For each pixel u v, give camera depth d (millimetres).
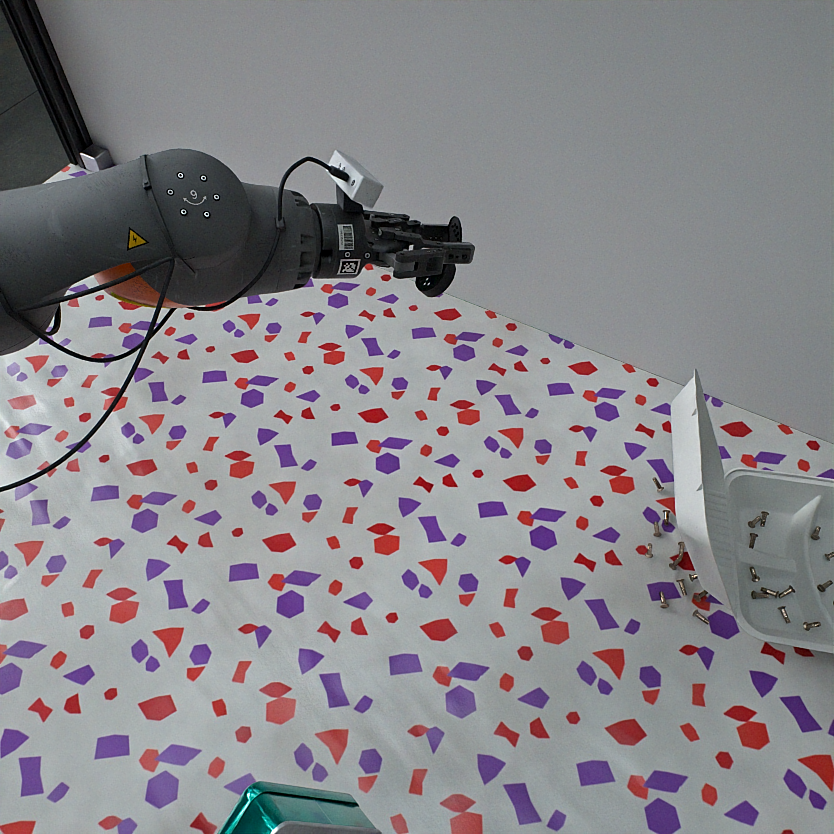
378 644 840
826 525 927
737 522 919
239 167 1216
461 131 940
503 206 994
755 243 846
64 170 1389
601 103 817
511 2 786
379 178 1073
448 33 850
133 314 1159
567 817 733
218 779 756
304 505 950
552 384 1069
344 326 1141
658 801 742
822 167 748
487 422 1028
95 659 831
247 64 1042
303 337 1127
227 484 969
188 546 915
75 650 837
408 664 826
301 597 874
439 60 881
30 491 964
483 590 878
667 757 766
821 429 995
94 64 1213
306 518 938
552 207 954
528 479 972
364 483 969
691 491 698
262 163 1180
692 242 887
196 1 1006
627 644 838
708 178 818
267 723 788
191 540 920
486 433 1017
